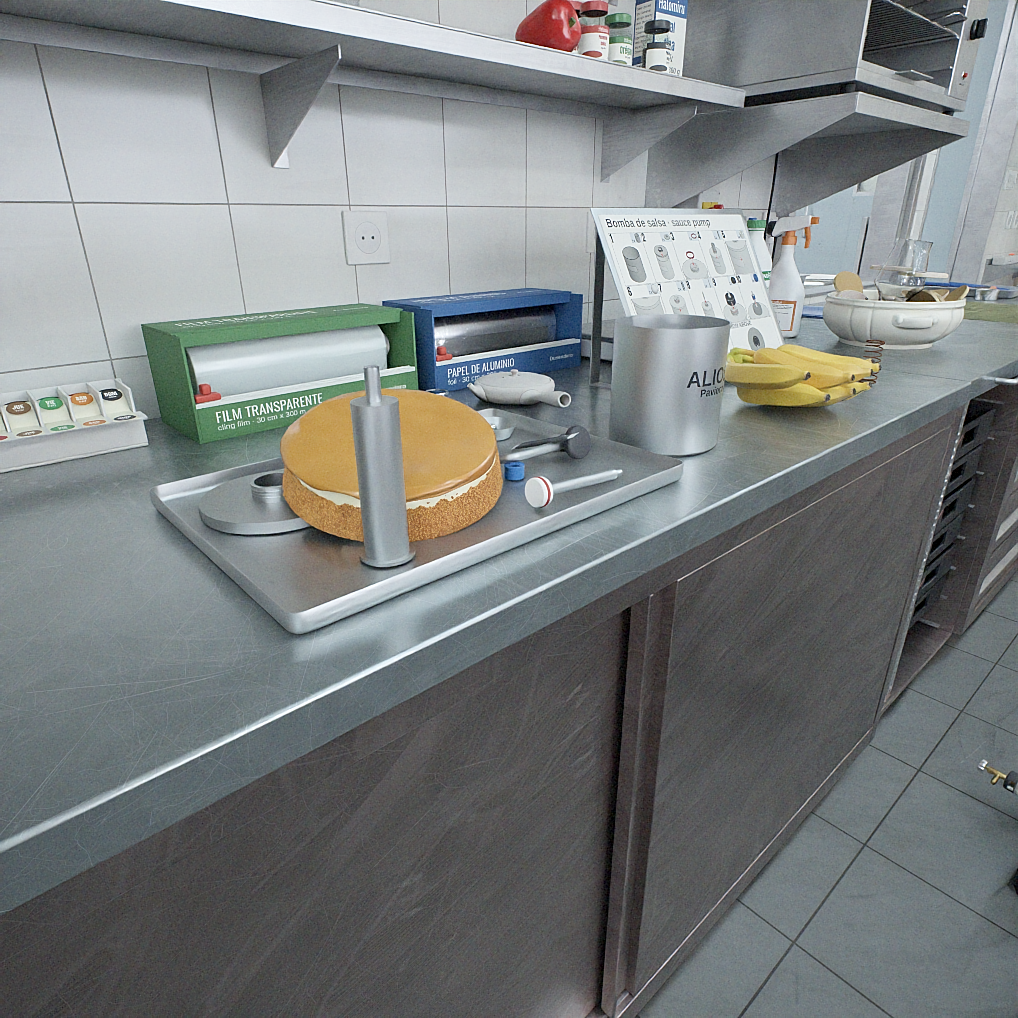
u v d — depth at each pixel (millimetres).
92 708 393
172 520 622
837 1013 1071
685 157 1467
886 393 1085
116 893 356
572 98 1322
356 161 1086
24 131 805
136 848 356
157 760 354
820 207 3825
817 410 993
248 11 693
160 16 780
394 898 562
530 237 1373
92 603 503
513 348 1209
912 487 1121
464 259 1281
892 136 1688
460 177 1223
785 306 1581
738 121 1362
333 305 1131
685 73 1427
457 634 470
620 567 584
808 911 1229
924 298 1406
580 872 778
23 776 345
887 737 1640
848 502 936
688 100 1358
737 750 928
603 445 810
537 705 620
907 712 1722
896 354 1397
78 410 822
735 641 814
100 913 386
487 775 600
